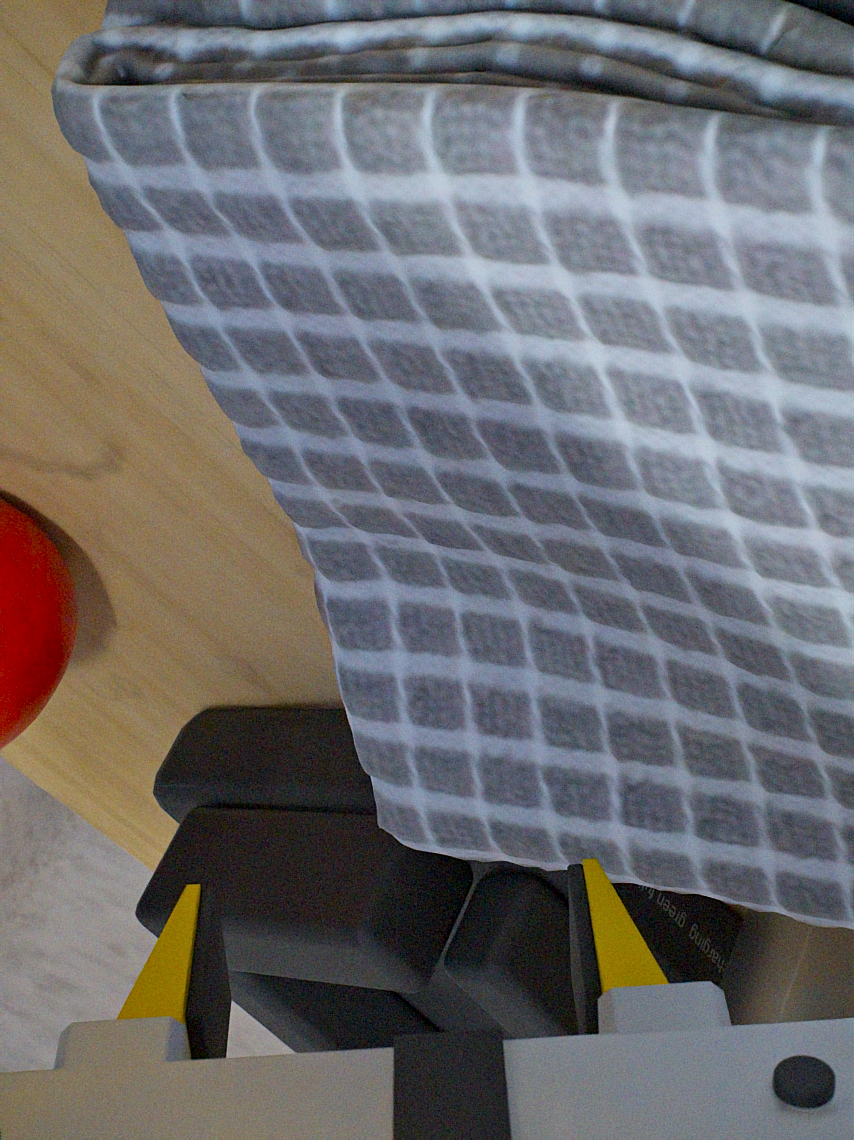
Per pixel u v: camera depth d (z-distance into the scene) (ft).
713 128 0.604
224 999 0.839
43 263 1.212
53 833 2.075
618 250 0.656
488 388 0.762
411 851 1.380
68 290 1.225
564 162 0.640
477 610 0.928
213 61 0.751
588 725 0.922
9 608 1.406
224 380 0.852
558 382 0.737
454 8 0.715
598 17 0.680
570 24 0.678
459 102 0.657
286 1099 0.660
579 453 0.760
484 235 0.687
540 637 0.912
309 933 1.379
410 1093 0.646
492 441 0.787
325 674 1.513
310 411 0.840
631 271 0.662
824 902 0.907
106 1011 2.038
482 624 0.930
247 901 1.435
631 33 0.662
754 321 0.647
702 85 0.638
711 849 0.924
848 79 0.607
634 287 0.669
